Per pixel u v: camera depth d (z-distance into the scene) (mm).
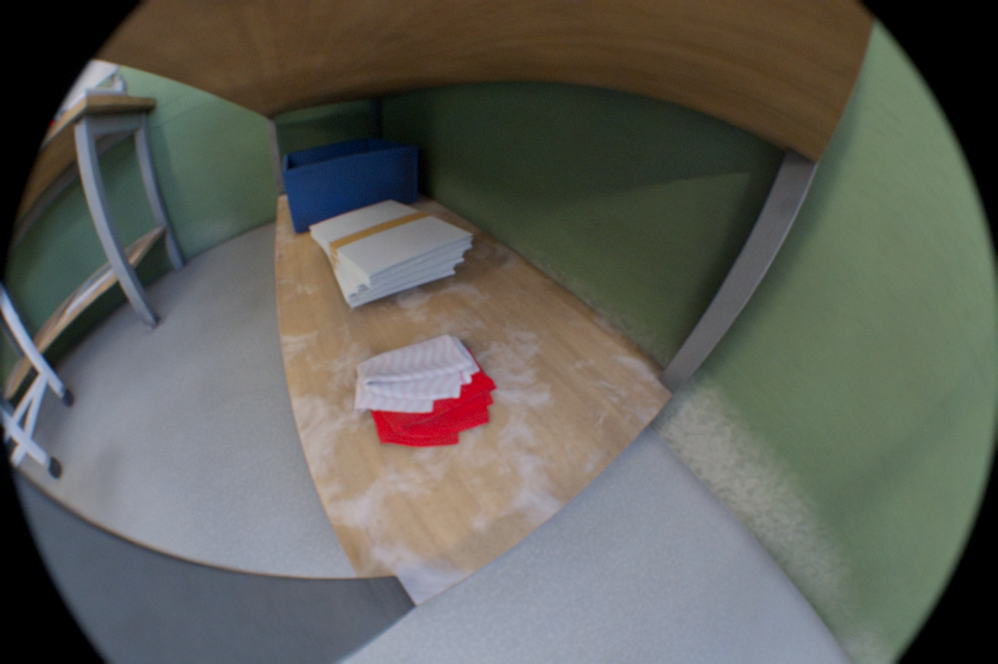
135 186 359
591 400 390
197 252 821
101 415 237
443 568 225
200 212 727
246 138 684
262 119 676
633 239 414
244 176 797
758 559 315
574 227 501
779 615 210
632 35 92
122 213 359
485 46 182
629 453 486
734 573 306
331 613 70
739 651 185
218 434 374
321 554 299
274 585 52
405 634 245
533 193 542
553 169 474
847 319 172
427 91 647
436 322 460
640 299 451
